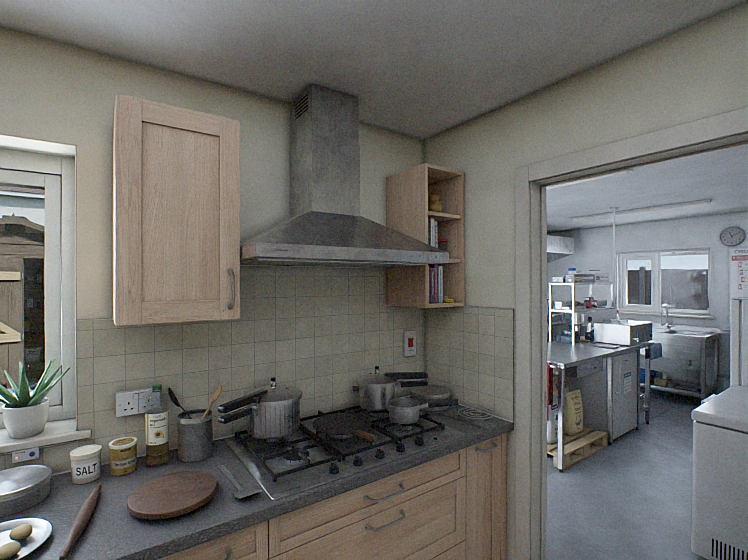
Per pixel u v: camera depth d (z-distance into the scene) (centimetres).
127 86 146.8
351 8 120.3
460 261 207.8
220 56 145.6
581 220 516.5
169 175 127.1
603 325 408.3
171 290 127.4
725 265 488.0
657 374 549.9
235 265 138.7
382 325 215.3
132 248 120.4
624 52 143.1
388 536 146.2
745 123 115.2
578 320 400.6
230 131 137.7
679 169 295.3
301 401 187.2
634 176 316.1
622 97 144.6
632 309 591.7
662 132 133.0
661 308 524.8
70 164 150.2
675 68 130.8
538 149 173.1
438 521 161.3
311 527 127.7
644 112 138.7
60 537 100.0
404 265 186.8
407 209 202.6
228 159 137.3
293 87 169.9
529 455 175.8
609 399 367.7
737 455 198.3
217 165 135.9
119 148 118.4
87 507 108.3
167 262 126.8
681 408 470.0
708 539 207.6
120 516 109.6
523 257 177.9
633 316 575.5
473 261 203.8
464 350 207.8
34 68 130.8
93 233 140.7
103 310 142.4
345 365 201.5
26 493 112.3
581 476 309.4
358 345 206.2
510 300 185.4
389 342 218.1
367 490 140.7
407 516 151.6
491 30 131.0
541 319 179.9
